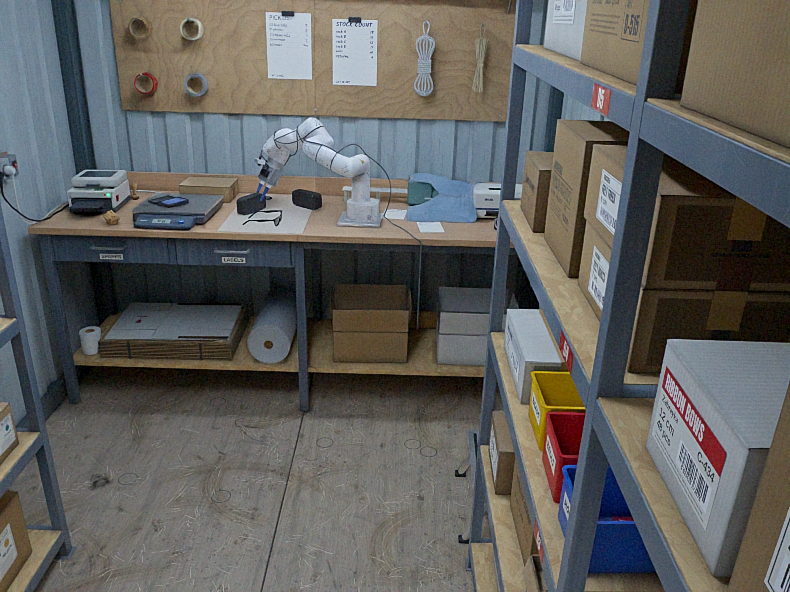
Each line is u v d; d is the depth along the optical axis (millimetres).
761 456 592
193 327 3323
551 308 1233
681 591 648
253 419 3176
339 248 2934
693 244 930
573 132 1326
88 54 3255
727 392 674
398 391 3445
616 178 1083
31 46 2934
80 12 3182
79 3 3166
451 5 3165
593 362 1034
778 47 540
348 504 2665
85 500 2629
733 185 572
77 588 2237
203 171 3497
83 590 2231
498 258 1933
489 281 3738
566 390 1594
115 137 3425
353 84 3301
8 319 1990
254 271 3694
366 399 3367
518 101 1764
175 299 3775
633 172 824
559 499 1329
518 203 1834
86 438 2993
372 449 2996
